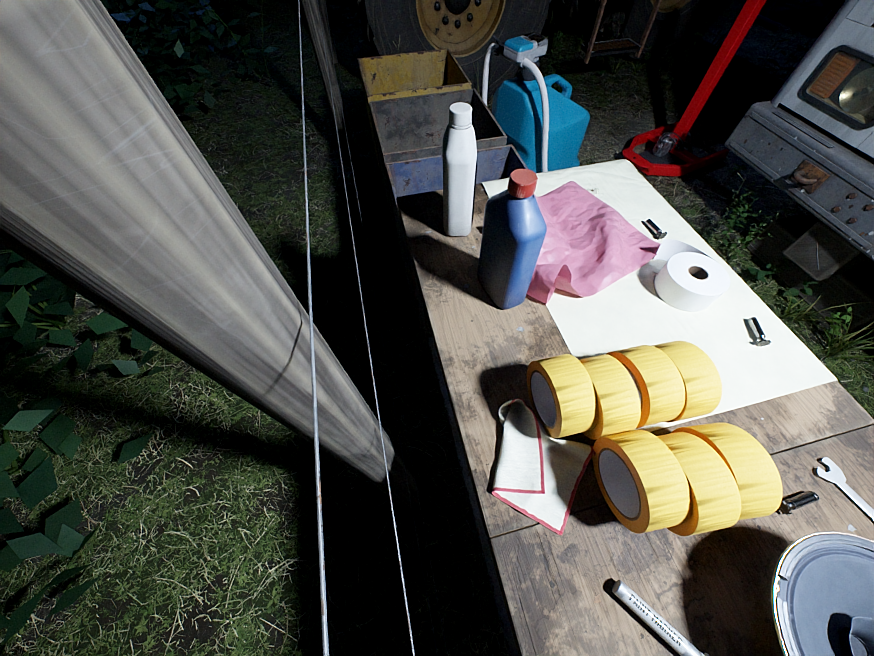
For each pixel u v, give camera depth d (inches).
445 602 41.42
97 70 3.99
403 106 64.27
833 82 50.43
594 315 23.80
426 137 70.24
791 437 19.13
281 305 8.33
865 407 54.11
